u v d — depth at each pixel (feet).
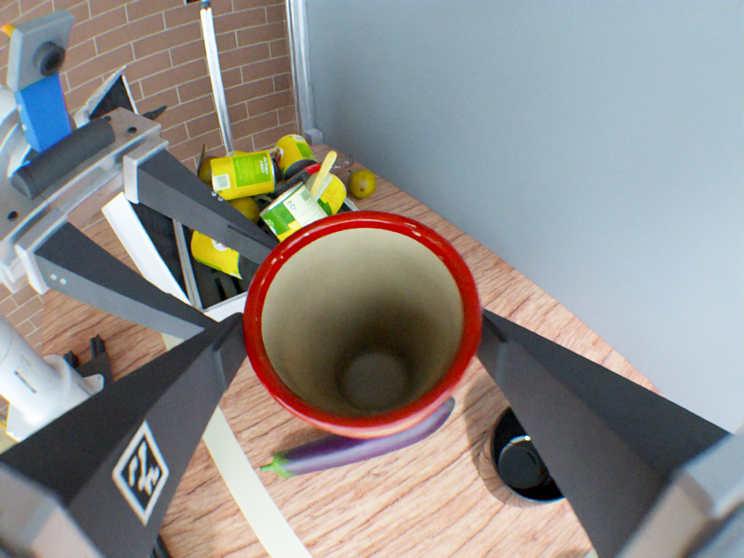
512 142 1.530
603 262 1.374
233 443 1.248
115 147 0.519
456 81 1.610
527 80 1.280
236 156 1.802
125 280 0.413
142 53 2.427
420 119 1.975
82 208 0.475
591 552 0.825
